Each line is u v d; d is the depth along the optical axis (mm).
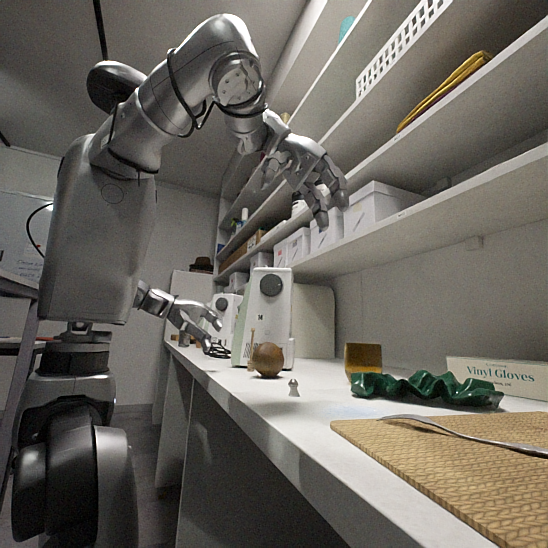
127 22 1662
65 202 386
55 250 374
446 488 177
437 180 928
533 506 161
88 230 395
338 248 960
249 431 359
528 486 184
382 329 1092
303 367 869
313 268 1258
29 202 2822
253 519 814
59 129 2600
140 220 440
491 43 740
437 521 152
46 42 1805
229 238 3118
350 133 1086
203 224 3530
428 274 939
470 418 346
